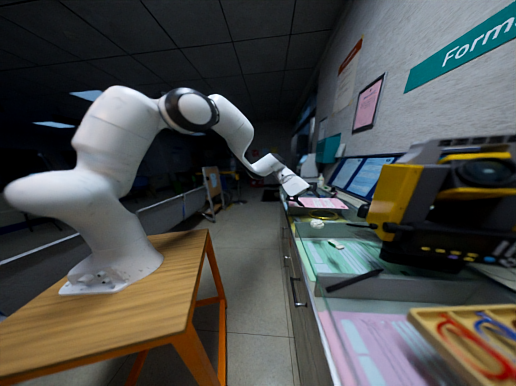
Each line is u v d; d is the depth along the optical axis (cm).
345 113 120.9
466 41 46.3
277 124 441.1
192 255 48.1
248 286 106.2
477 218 25.2
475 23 44.4
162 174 517.7
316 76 194.5
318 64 175.2
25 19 118.7
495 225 23.8
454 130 50.1
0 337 26.5
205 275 118.3
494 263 23.6
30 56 157.4
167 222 128.5
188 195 154.0
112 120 26.8
